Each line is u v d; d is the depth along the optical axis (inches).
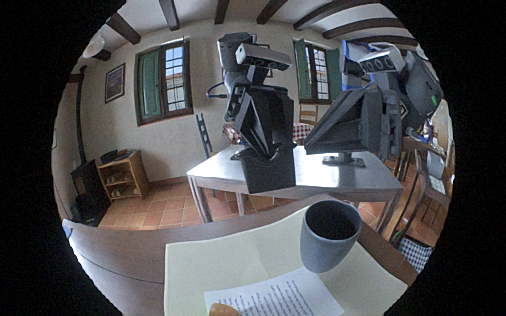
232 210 59.08
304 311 4.58
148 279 6.09
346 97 5.85
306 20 57.18
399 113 3.60
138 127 67.37
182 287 6.32
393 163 79.45
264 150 8.41
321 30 72.26
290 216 12.79
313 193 16.88
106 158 55.15
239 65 8.78
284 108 8.47
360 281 5.17
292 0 40.34
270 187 6.10
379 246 7.10
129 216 51.83
